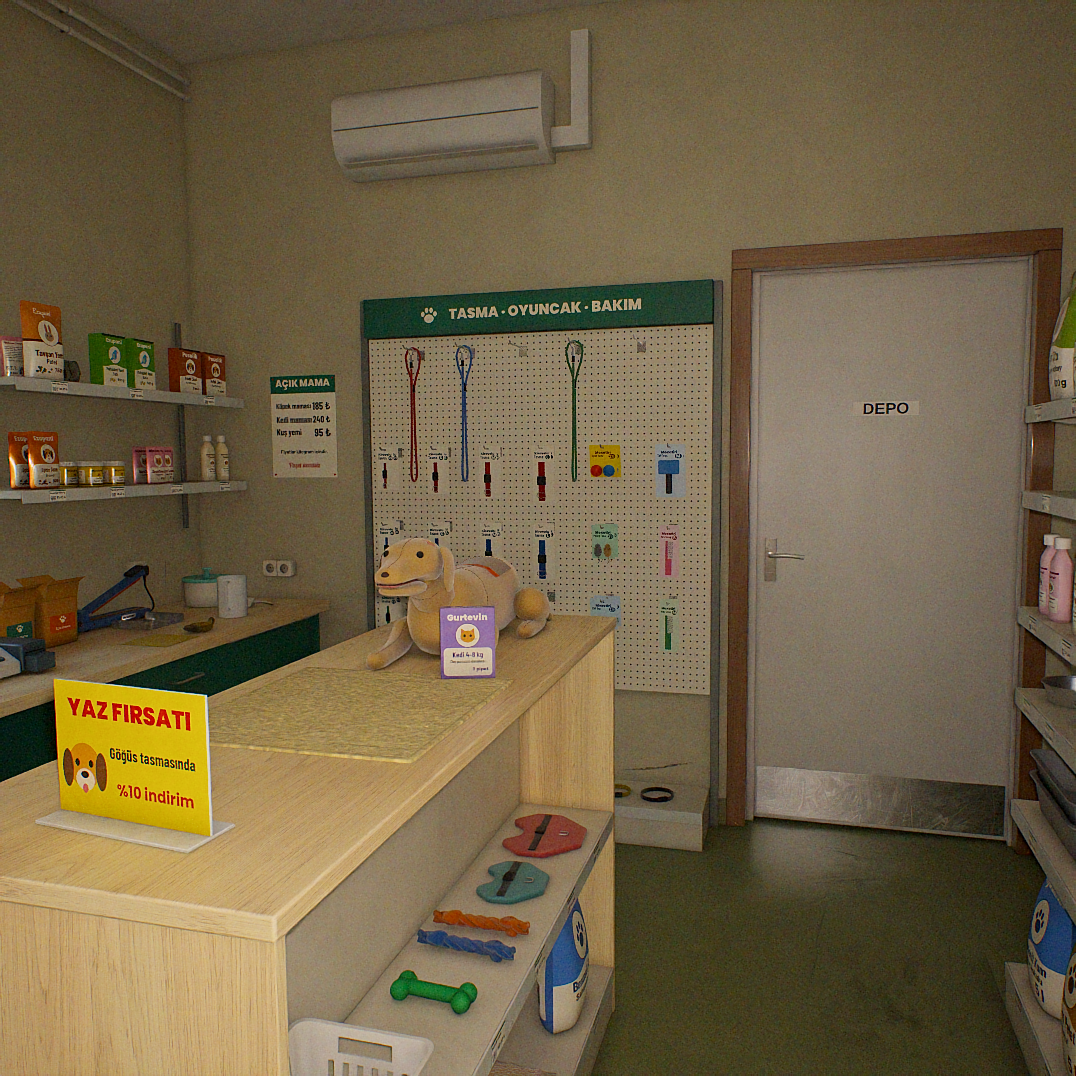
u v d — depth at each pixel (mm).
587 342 3416
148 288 3644
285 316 3784
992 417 3163
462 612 1586
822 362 3300
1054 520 3069
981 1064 2089
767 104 3204
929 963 2504
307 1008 1314
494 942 1585
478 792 2007
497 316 3461
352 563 3796
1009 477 3165
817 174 3179
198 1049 822
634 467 3408
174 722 945
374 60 3584
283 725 1329
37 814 1014
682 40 3264
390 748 1221
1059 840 2013
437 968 1564
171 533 3800
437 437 3612
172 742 948
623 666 3484
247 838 945
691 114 3277
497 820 2138
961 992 2368
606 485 3443
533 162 3398
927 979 2428
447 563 1663
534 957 1599
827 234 3187
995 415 3160
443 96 3319
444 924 1711
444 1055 1337
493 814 2109
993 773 3260
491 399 3537
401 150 3405
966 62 3025
